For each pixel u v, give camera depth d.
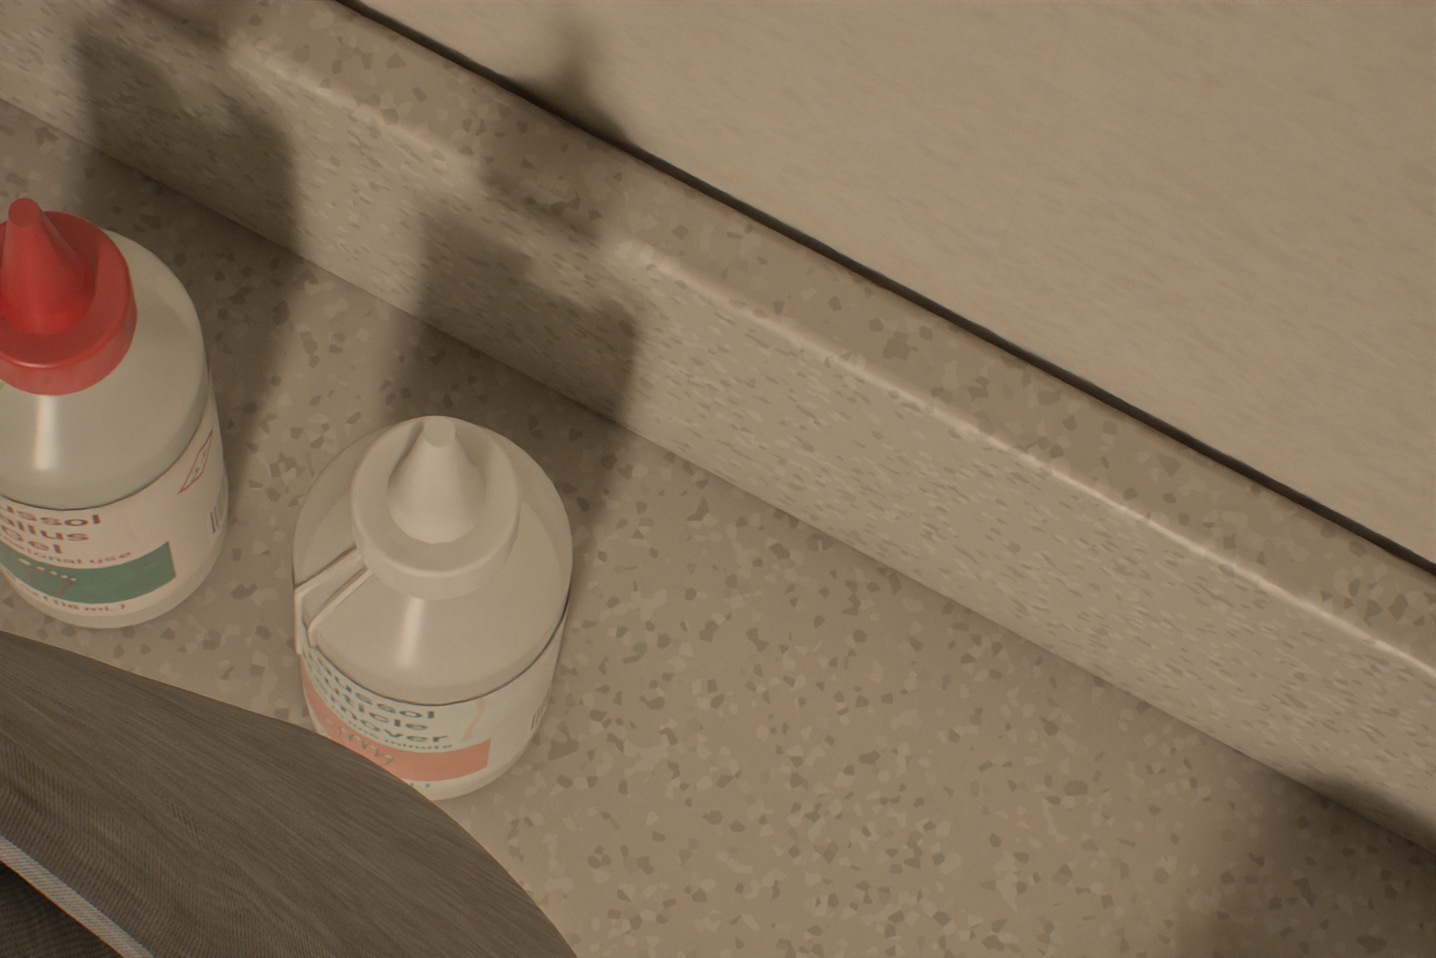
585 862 0.638
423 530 0.519
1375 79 0.443
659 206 0.577
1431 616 0.570
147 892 0.184
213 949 0.190
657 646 0.650
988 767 0.649
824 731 0.648
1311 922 0.647
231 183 0.642
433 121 0.577
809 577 0.656
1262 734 0.636
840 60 0.514
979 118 0.509
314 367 0.658
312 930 0.205
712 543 0.656
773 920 0.638
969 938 0.640
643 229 0.576
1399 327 0.503
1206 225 0.504
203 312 0.659
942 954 0.639
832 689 0.650
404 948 0.224
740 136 0.557
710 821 0.642
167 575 0.617
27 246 0.500
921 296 0.580
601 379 0.639
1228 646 0.603
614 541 0.654
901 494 0.615
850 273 0.577
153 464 0.557
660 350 0.609
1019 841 0.646
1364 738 0.611
